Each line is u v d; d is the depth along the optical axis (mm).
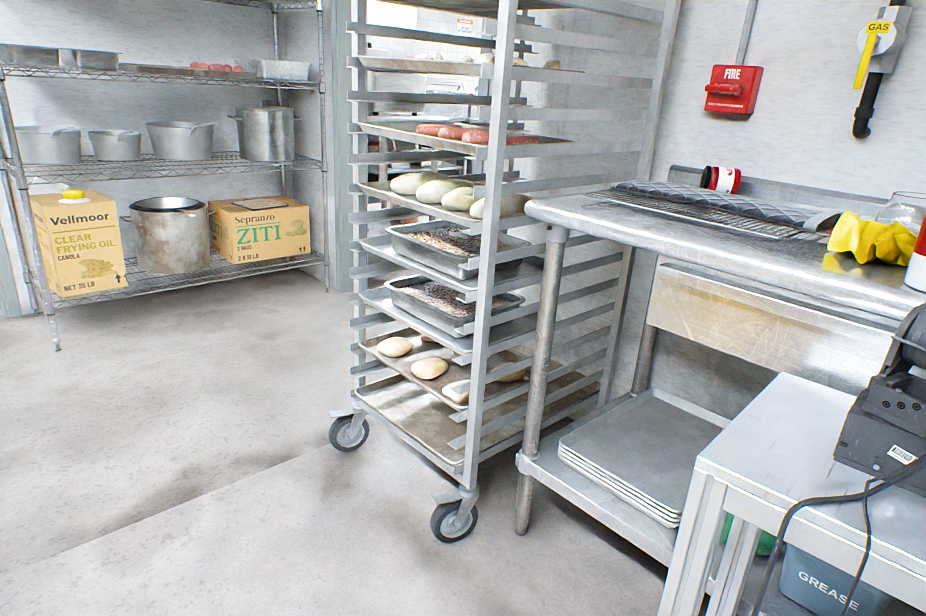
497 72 1115
